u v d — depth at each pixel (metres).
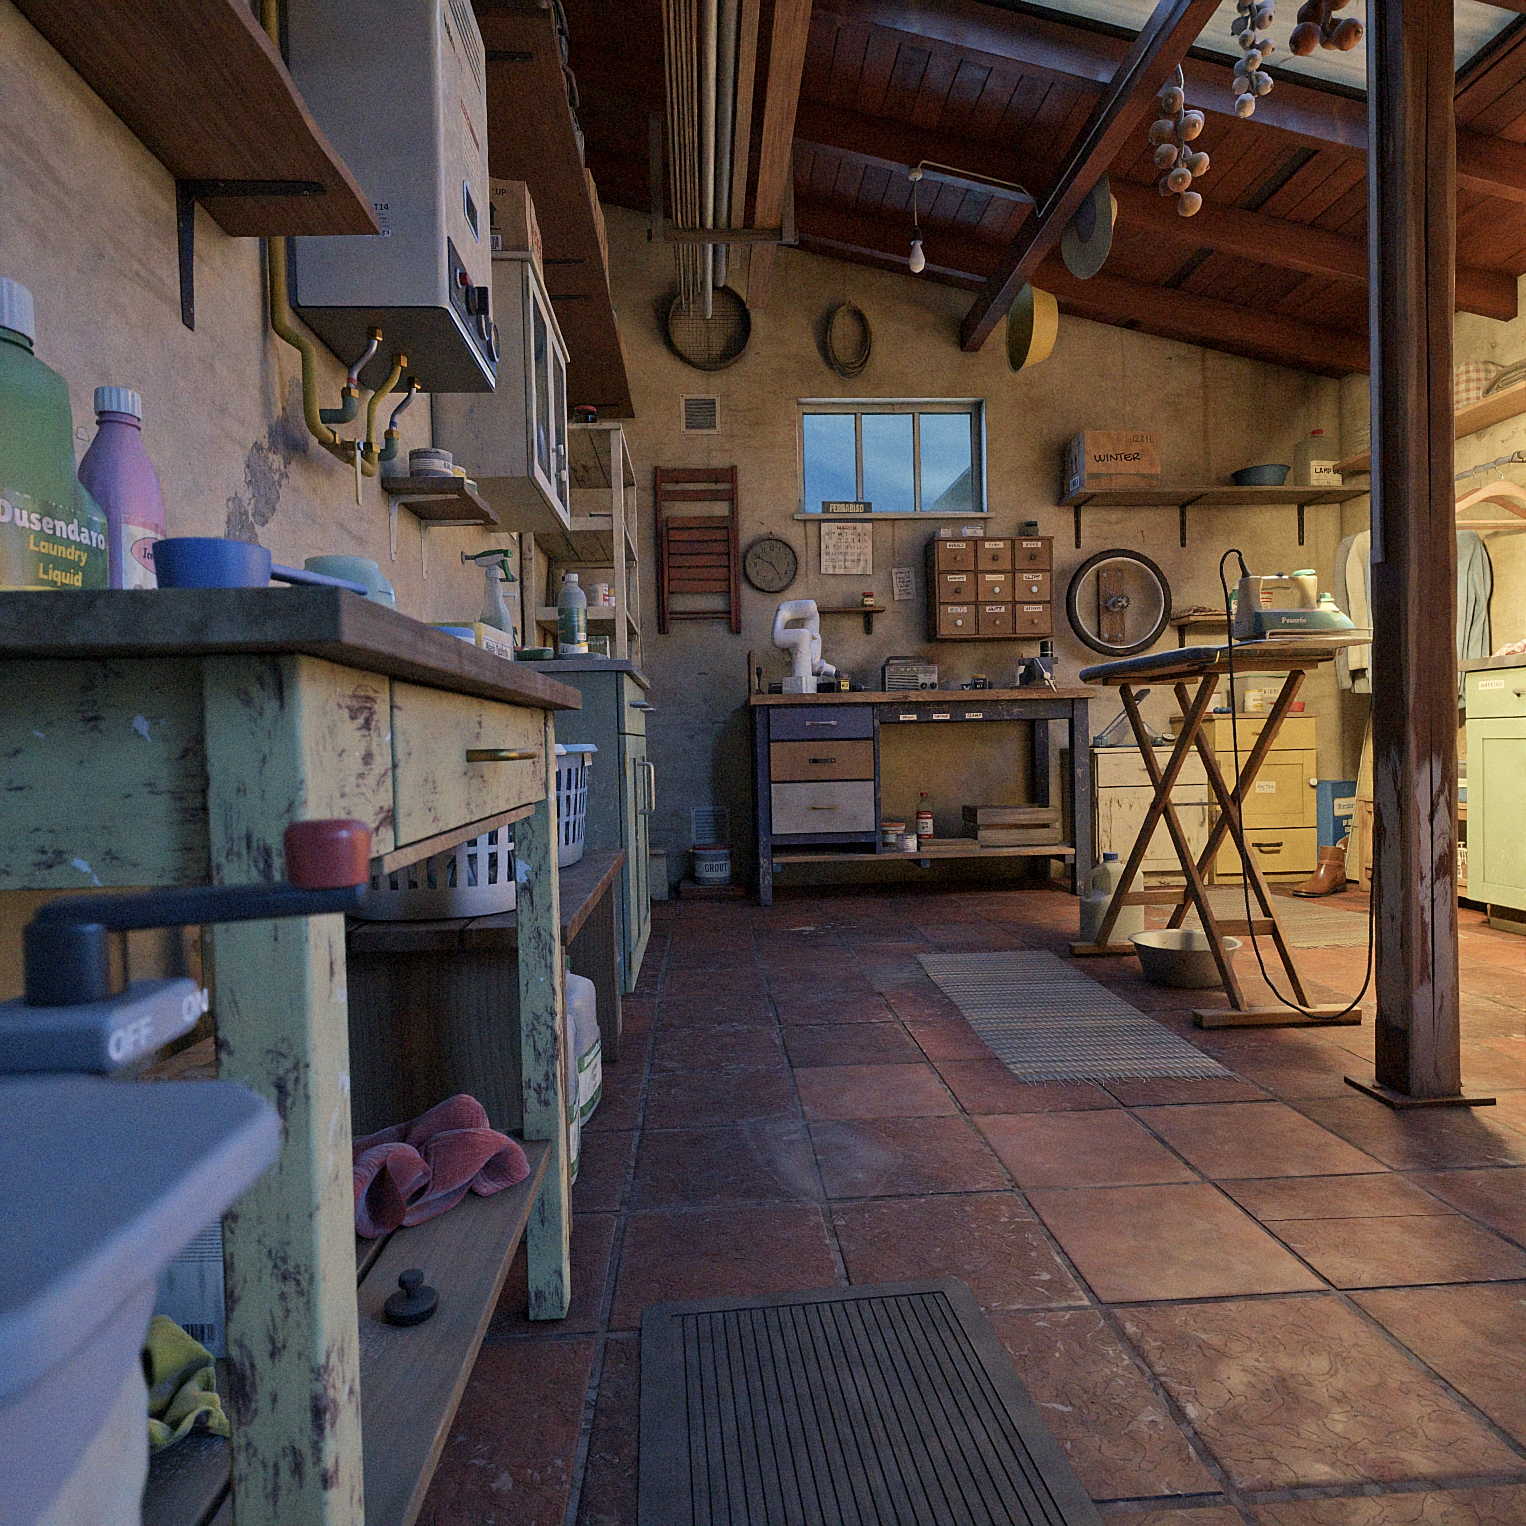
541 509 2.602
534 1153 1.098
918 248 3.532
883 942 3.239
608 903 2.067
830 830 4.005
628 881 2.242
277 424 1.432
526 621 3.344
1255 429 4.667
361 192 1.229
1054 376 4.604
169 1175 0.135
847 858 4.030
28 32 0.911
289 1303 0.439
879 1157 1.571
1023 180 3.541
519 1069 1.318
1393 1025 1.781
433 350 1.648
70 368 0.960
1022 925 3.477
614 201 4.435
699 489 4.519
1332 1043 2.092
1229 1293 1.167
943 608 4.414
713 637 4.538
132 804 0.440
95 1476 0.176
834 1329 1.110
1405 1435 0.926
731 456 4.524
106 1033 0.246
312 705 0.446
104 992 0.261
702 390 4.510
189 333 1.188
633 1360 1.067
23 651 0.411
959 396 4.582
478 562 2.295
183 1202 0.131
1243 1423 0.947
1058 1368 1.036
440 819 0.667
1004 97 3.279
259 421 1.373
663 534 4.471
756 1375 1.032
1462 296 3.647
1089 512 4.629
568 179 2.576
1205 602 4.671
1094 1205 1.393
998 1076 1.933
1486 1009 2.310
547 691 0.937
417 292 1.491
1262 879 2.422
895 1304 1.156
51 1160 0.141
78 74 0.984
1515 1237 1.281
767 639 4.553
